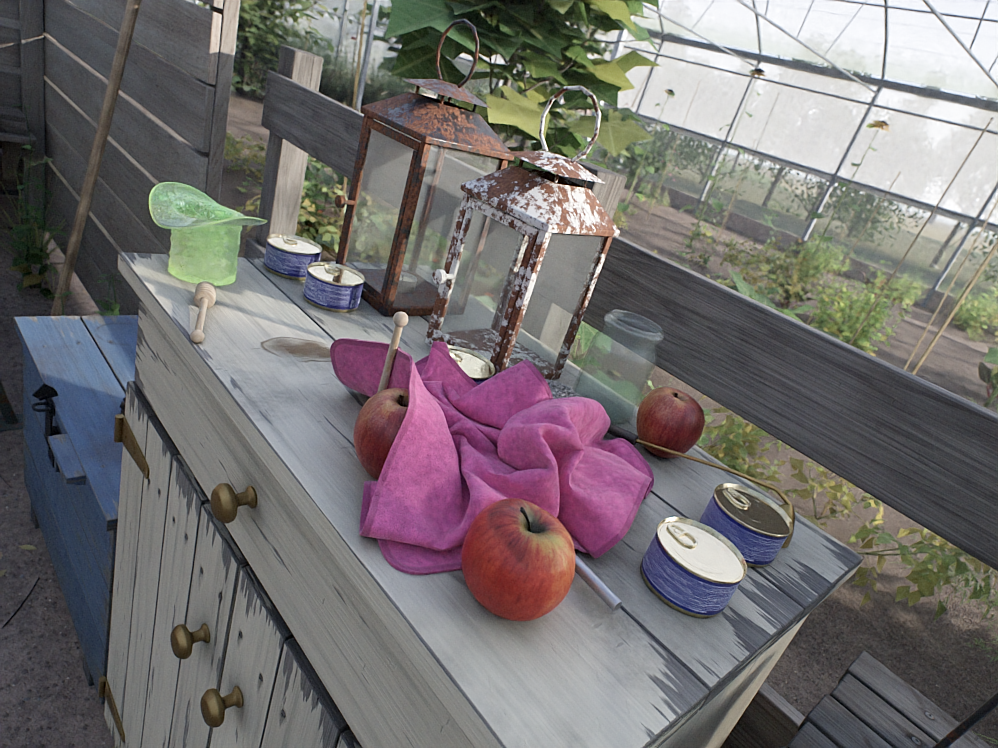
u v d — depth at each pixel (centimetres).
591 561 48.4
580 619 42.7
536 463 48.3
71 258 169.7
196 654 70.1
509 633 39.8
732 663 43.2
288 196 154.7
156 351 71.4
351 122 122.7
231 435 58.5
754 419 71.5
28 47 247.8
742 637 45.8
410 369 49.7
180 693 75.3
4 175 260.8
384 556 42.4
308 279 75.4
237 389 55.3
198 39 148.2
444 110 73.5
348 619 46.1
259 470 54.8
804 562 57.1
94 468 101.8
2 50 245.5
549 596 38.2
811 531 62.4
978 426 57.2
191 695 72.5
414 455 45.9
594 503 48.2
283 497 52.0
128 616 89.3
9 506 148.6
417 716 40.9
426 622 38.7
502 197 65.2
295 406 55.5
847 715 53.5
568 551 39.1
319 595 49.0
